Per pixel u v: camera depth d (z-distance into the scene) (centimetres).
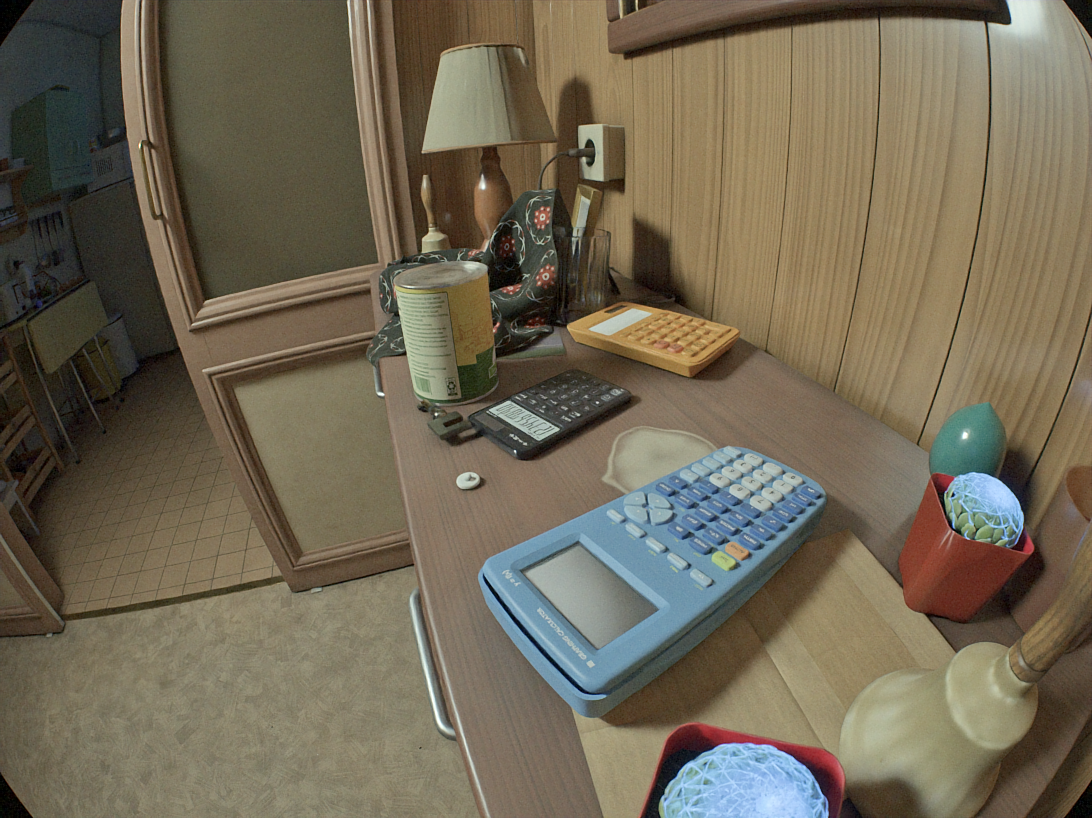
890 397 34.7
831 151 33.8
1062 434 20.7
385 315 61.3
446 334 36.8
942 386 29.8
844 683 17.0
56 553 121.7
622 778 15.0
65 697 76.2
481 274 36.7
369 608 114.5
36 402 175.8
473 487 30.6
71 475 163.6
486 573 20.9
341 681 96.0
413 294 35.4
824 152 34.5
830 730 15.3
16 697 67.7
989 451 21.3
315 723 86.4
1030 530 22.4
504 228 54.3
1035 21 12.4
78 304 177.2
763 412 36.8
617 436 35.1
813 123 34.4
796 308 42.9
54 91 140.0
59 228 201.6
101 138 206.0
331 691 93.6
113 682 85.3
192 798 65.6
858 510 26.5
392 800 73.3
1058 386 20.7
